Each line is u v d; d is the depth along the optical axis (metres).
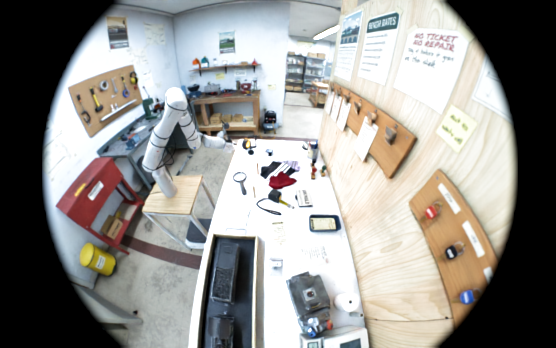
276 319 0.356
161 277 0.969
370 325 0.288
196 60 2.147
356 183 0.586
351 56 0.541
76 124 0.600
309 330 0.261
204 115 2.633
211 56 2.241
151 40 1.313
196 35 1.880
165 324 0.635
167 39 1.657
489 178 0.091
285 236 0.613
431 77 0.191
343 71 0.649
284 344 0.284
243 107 3.087
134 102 1.432
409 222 0.284
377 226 0.417
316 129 3.453
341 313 0.363
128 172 1.506
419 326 0.131
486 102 0.080
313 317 0.281
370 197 0.478
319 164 1.004
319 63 5.761
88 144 0.804
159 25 1.303
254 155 1.040
